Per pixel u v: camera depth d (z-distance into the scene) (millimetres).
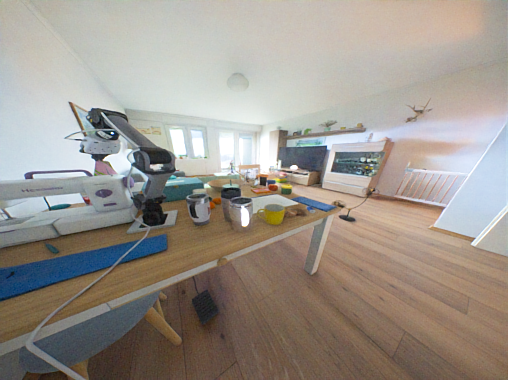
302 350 560
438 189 1979
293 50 1328
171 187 772
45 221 450
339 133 2897
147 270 333
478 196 1186
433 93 1846
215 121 4207
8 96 650
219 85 2024
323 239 788
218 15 990
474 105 1628
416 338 597
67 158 937
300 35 1158
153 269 336
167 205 740
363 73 1709
